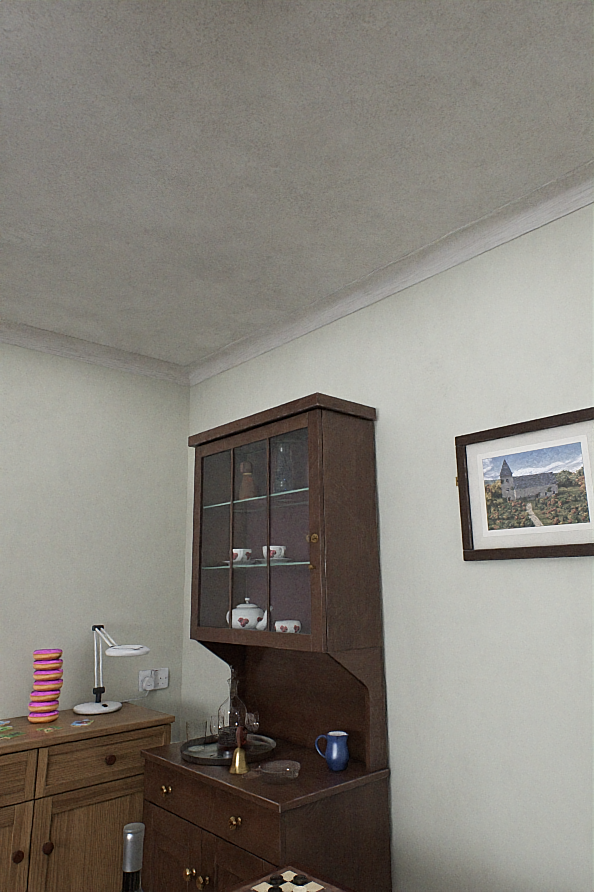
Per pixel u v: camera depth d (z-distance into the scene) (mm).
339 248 2019
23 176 1647
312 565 1884
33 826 1933
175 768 1965
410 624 1929
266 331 2645
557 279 1721
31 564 2486
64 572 2569
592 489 1554
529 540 1661
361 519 2014
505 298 1837
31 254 2031
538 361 1728
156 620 2812
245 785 1743
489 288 1884
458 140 1535
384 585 2028
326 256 2067
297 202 1773
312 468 1946
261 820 1651
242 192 1724
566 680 1550
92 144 1531
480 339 1883
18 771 1937
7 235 1920
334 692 2085
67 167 1614
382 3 1172
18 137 1505
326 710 2101
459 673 1777
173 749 2138
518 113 1451
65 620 2538
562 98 1409
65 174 1641
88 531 2669
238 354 2840
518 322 1793
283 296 2349
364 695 1986
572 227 1709
